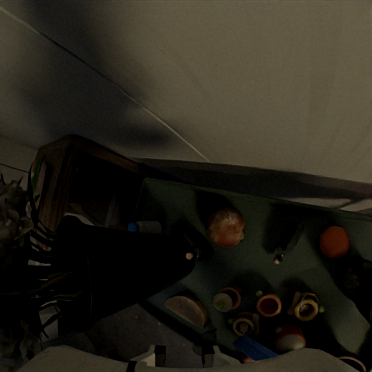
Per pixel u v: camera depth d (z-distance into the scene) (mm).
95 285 160
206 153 363
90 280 158
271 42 81
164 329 1190
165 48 112
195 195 489
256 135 220
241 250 377
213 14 73
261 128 198
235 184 619
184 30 91
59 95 219
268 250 341
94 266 171
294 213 330
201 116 215
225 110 185
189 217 481
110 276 194
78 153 477
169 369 65
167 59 125
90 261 170
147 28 93
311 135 168
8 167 1350
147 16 82
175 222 503
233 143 272
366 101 80
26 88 195
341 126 126
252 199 374
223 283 375
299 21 56
